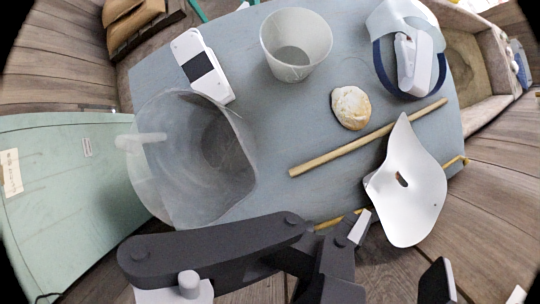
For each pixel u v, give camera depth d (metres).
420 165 0.227
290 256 0.056
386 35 0.217
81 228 0.278
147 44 0.983
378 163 0.249
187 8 0.944
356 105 0.220
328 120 0.240
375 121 0.240
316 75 0.231
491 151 0.233
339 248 0.052
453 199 0.211
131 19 0.710
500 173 0.156
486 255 0.077
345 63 0.227
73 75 0.537
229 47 0.224
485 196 0.152
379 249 0.217
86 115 0.389
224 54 0.226
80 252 0.237
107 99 0.915
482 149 0.271
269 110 0.239
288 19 0.217
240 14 0.215
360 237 0.062
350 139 0.244
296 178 0.252
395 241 0.190
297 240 0.056
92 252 0.284
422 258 0.156
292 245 0.055
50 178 0.200
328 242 0.054
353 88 0.222
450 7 0.272
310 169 0.250
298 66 0.229
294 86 0.233
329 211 0.260
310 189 0.255
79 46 0.530
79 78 0.601
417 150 0.234
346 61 0.227
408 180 0.231
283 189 0.255
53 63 0.319
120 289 0.223
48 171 0.196
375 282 0.161
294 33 0.221
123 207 0.503
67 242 0.202
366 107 0.223
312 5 0.212
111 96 0.962
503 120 0.283
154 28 0.900
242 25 0.219
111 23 0.665
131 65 1.005
